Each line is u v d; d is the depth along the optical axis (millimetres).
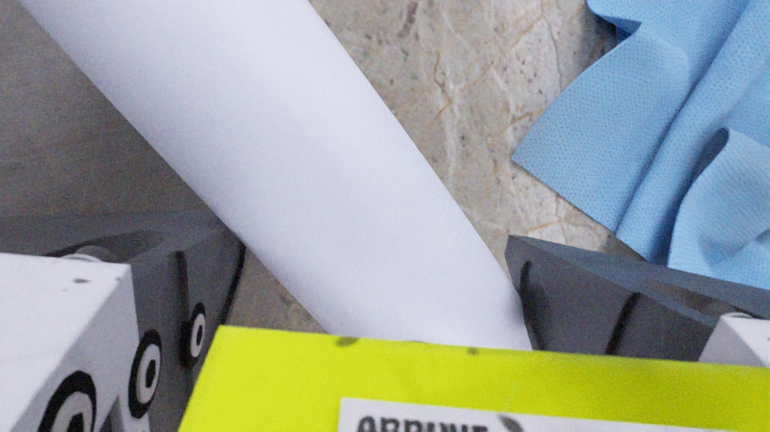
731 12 244
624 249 249
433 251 83
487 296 92
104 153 170
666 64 212
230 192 75
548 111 214
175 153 74
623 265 86
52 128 164
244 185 74
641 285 73
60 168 166
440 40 202
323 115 73
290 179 73
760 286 252
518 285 105
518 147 216
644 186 232
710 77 225
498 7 208
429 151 207
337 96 75
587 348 74
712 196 237
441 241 85
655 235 235
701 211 243
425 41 200
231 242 86
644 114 228
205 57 67
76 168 167
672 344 56
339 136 74
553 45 219
